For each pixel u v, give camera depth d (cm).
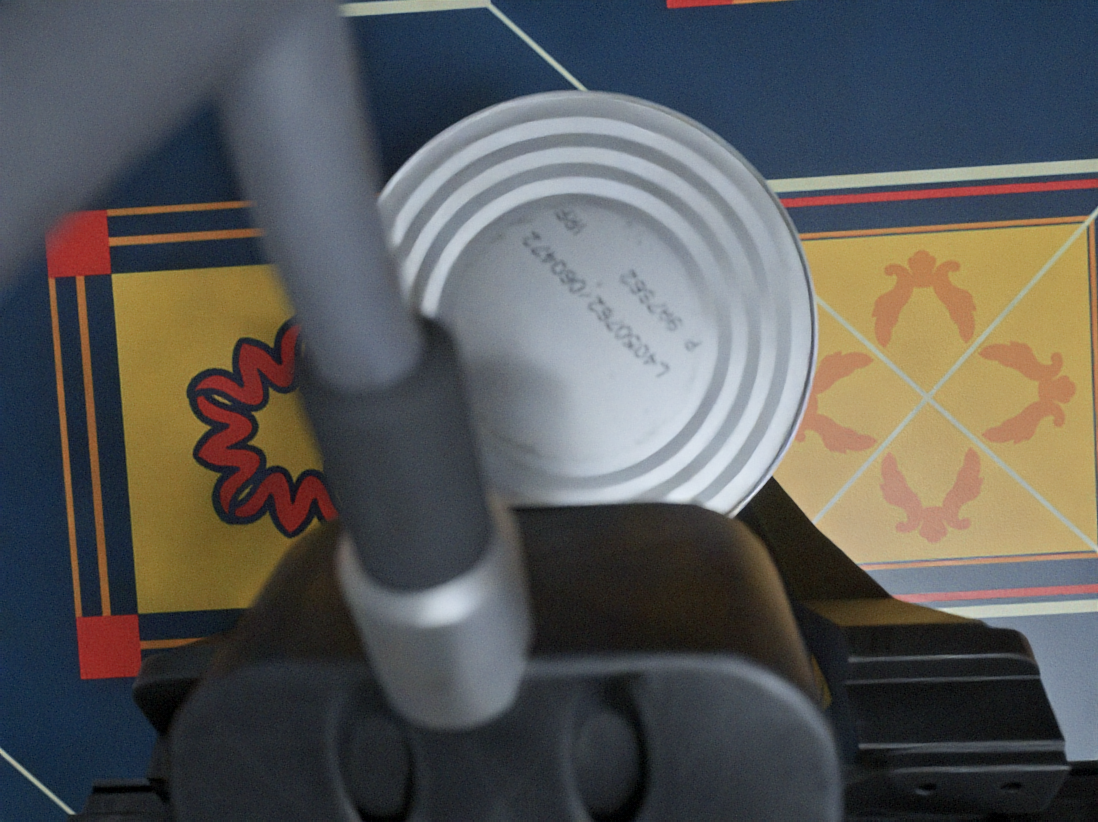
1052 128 24.6
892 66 24.6
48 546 25.6
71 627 25.7
